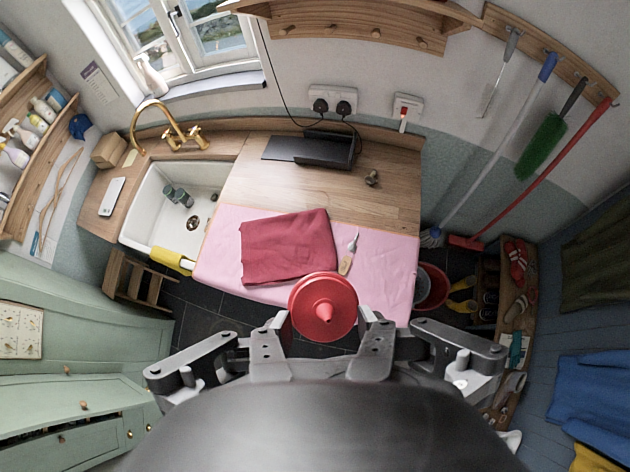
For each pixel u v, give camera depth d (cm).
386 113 67.4
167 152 89.4
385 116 68.8
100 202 86.9
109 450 48.3
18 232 37.5
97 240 111.4
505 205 88.3
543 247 96.9
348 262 65.5
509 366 81.1
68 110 52.9
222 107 77.3
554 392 43.7
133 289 124.2
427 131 68.9
